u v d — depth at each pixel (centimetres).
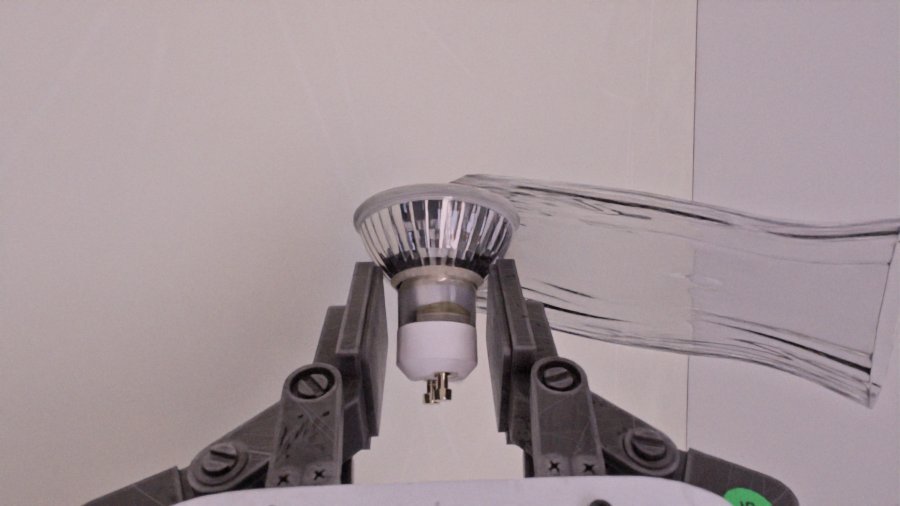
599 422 10.9
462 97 30.3
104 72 18.1
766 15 46.7
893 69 41.9
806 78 46.0
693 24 50.3
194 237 21.0
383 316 15.0
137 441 20.6
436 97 28.9
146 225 19.7
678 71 49.5
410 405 30.8
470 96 30.7
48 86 17.1
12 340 17.4
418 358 13.6
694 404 63.3
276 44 22.2
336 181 25.2
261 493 8.2
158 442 21.1
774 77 47.6
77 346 18.7
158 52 19.2
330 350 12.7
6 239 16.9
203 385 22.1
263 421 10.9
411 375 14.0
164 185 20.0
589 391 10.9
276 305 23.9
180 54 19.7
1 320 17.1
